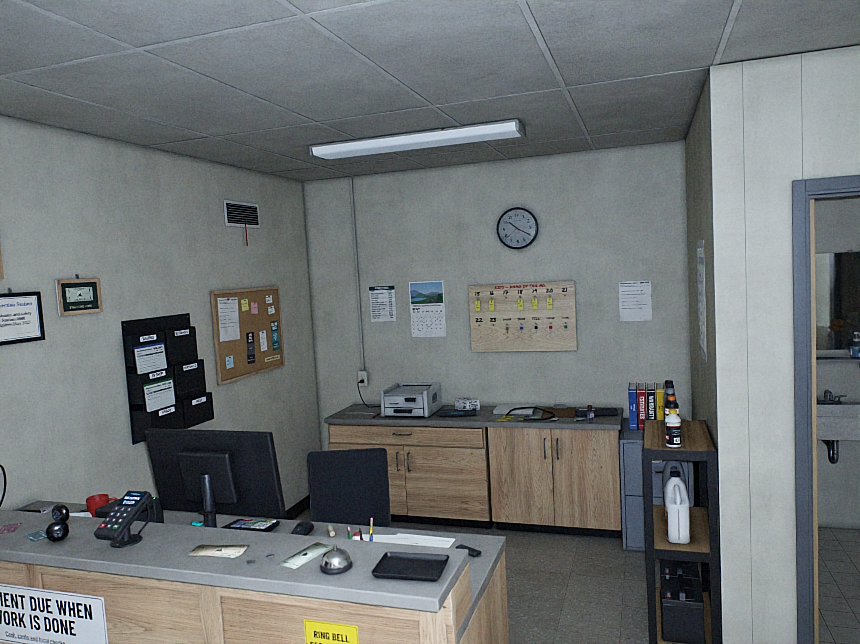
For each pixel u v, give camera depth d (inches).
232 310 169.99
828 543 160.41
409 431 183.06
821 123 100.74
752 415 107.65
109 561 72.67
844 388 165.52
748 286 106.05
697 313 146.88
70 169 123.81
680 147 172.30
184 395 147.35
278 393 190.80
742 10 81.86
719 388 108.86
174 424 141.71
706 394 129.56
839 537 163.37
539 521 173.50
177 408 142.75
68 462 121.54
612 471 166.25
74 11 70.98
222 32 79.02
